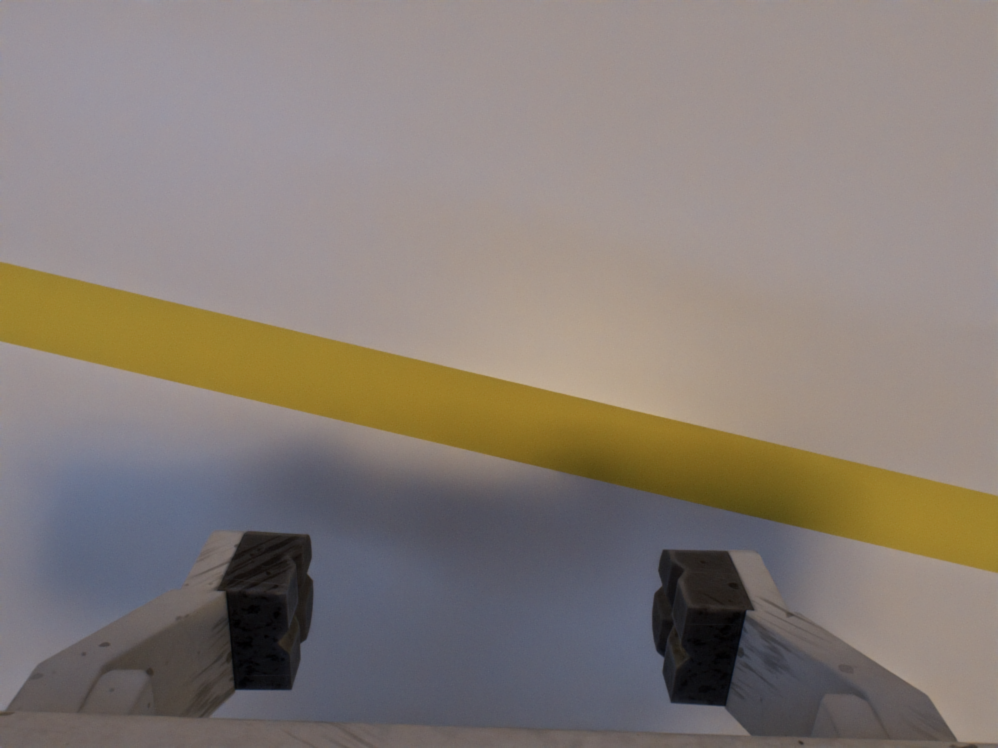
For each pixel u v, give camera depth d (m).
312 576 0.214
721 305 0.211
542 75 0.207
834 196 0.210
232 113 0.207
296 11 0.206
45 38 0.205
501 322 0.211
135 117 0.207
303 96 0.207
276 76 0.207
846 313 0.211
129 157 0.207
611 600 0.215
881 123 0.209
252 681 0.121
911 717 0.097
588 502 0.213
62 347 0.209
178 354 0.210
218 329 0.210
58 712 0.091
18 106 0.206
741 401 0.212
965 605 0.216
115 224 0.208
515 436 0.212
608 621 0.215
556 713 0.216
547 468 0.212
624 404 0.212
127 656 0.100
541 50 0.207
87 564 0.213
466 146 0.208
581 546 0.214
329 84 0.207
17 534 0.212
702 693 0.122
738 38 0.207
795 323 0.211
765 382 0.212
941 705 0.217
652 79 0.208
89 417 0.211
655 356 0.211
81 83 0.206
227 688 0.119
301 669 0.215
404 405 0.211
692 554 0.128
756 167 0.209
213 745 0.079
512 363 0.211
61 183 0.207
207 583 0.115
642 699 0.216
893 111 0.209
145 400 0.211
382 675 0.215
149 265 0.209
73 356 0.210
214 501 0.212
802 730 0.110
